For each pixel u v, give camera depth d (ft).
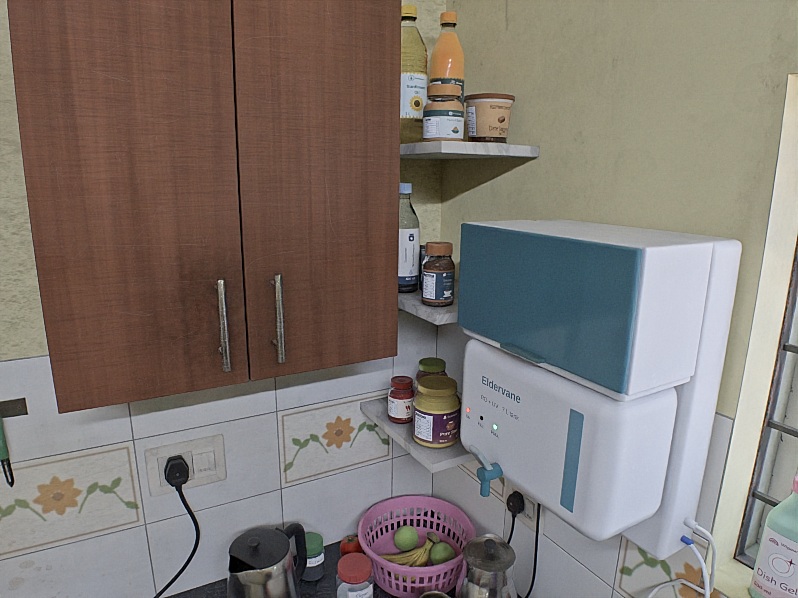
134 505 3.501
